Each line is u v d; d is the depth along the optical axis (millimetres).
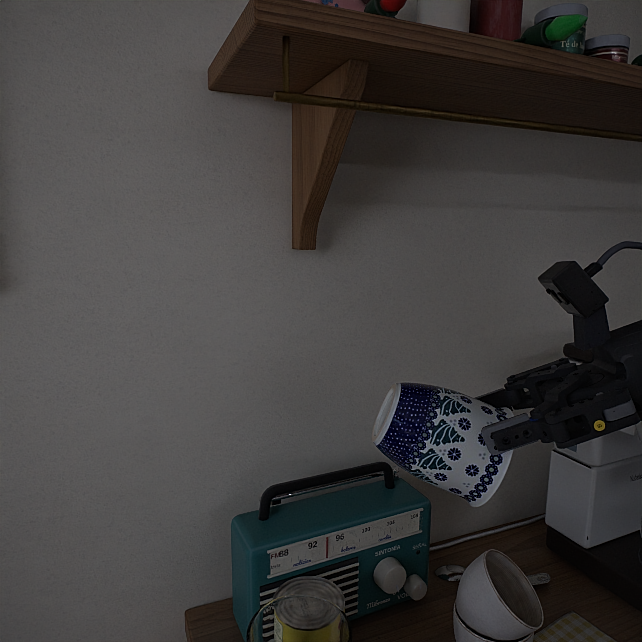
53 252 529
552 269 419
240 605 581
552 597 672
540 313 806
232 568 604
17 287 521
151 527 616
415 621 629
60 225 528
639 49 799
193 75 554
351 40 413
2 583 561
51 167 516
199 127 565
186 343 597
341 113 489
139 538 612
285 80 408
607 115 661
